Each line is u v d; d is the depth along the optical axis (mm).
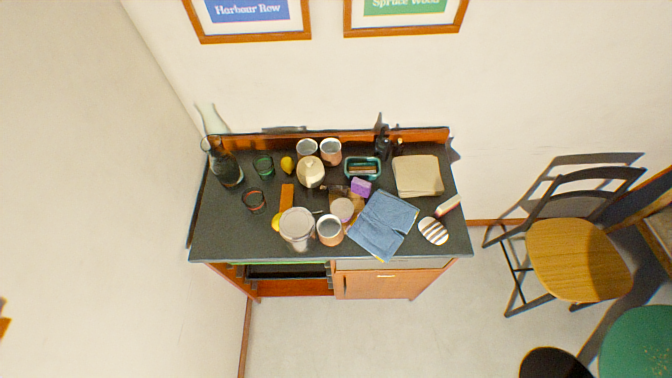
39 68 544
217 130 1173
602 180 1513
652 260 1826
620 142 1254
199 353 1126
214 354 1258
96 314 656
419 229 1003
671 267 1414
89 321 637
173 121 990
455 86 996
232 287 1491
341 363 1619
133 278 777
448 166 1143
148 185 849
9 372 481
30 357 514
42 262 540
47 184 553
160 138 914
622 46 874
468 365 1590
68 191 596
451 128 1172
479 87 1000
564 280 1355
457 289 1788
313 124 1147
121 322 730
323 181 1132
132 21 801
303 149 1185
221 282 1354
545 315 1696
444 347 1637
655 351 961
